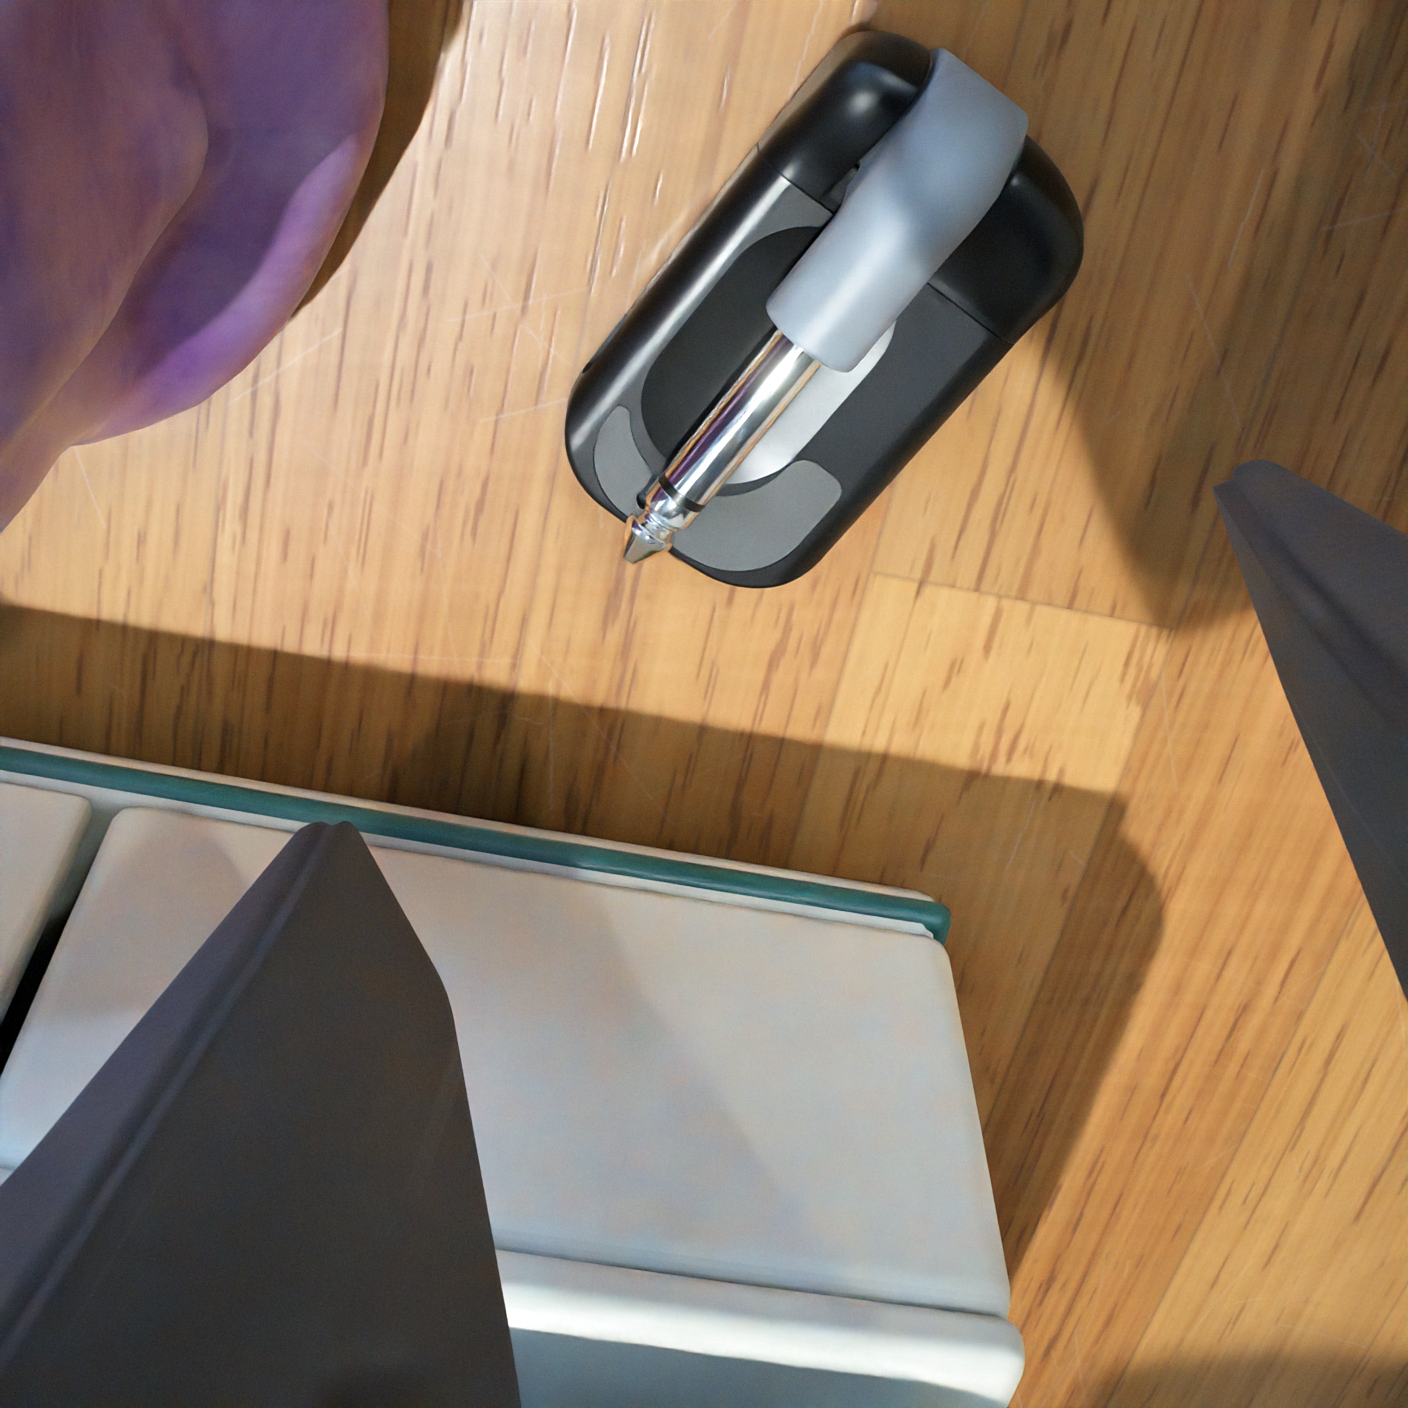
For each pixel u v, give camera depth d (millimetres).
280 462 239
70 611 250
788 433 226
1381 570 67
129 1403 63
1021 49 212
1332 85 213
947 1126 217
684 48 212
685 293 216
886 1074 223
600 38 212
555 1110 207
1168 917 275
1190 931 276
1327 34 210
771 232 212
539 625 251
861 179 202
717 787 264
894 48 200
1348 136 216
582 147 218
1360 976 281
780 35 211
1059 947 278
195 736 260
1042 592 248
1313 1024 286
